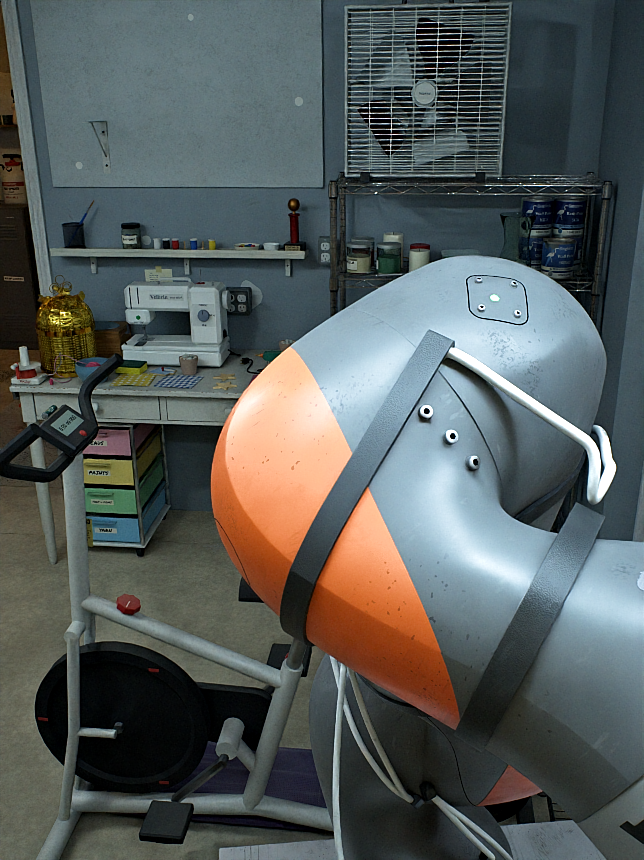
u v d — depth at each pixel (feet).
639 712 1.025
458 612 1.111
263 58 9.994
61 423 5.739
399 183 9.416
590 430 1.499
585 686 1.053
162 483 11.894
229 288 10.981
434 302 1.310
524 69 9.753
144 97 10.311
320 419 1.233
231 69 10.079
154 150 10.529
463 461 1.224
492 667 1.091
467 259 1.418
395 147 9.339
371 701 2.333
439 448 1.213
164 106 10.323
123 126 10.466
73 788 7.241
